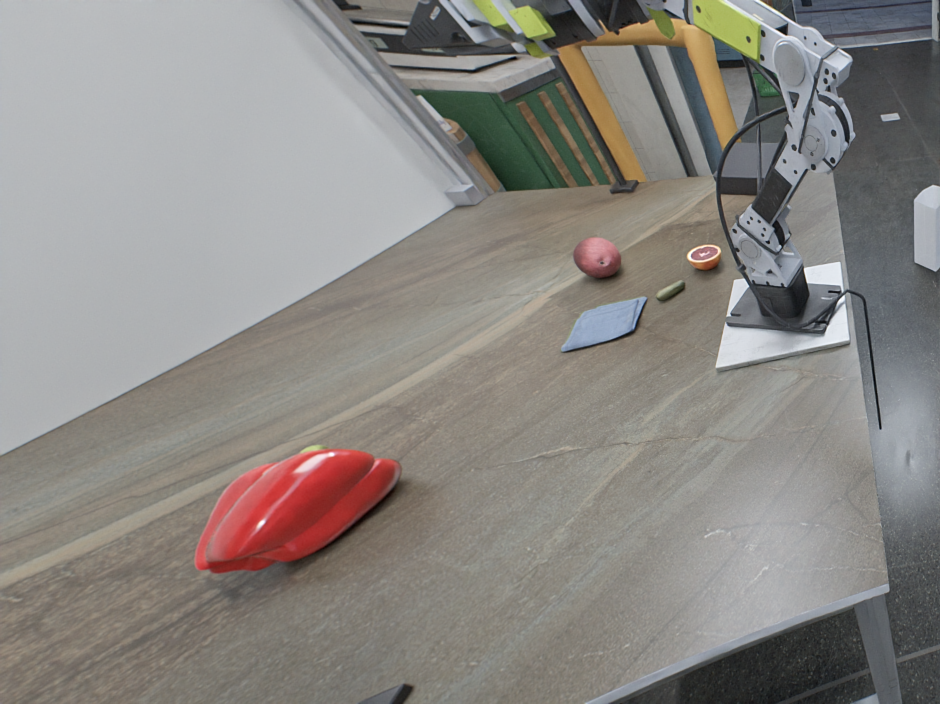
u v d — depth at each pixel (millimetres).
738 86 5372
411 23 483
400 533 566
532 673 449
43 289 740
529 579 509
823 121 551
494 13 485
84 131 791
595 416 665
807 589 470
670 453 606
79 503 644
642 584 490
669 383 704
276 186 927
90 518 628
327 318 874
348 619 508
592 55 2609
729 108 1510
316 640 500
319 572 546
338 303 906
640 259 992
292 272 917
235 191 885
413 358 785
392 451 651
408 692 454
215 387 764
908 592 1147
